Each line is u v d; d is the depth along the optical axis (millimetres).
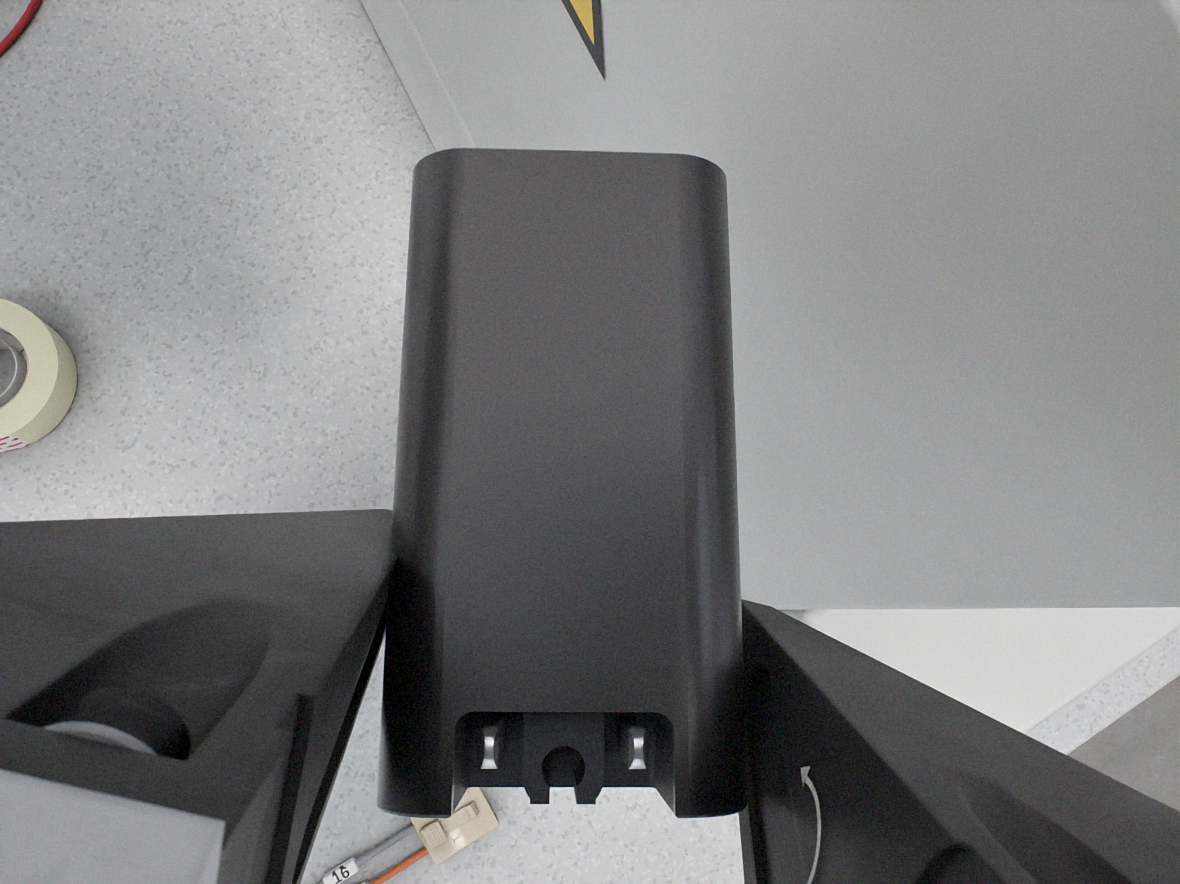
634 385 80
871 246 143
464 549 76
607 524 77
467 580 75
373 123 384
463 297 81
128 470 339
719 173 87
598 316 81
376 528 86
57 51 365
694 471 78
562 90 230
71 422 338
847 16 126
